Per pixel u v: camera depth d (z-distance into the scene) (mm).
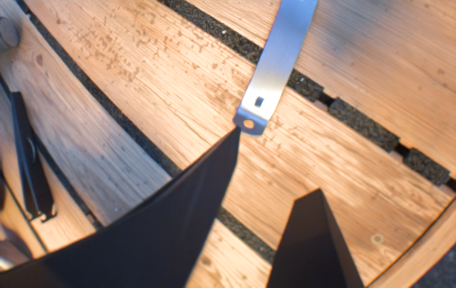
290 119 123
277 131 125
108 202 172
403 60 97
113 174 175
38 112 232
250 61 142
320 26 124
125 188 167
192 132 151
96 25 210
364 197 92
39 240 204
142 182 161
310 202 55
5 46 241
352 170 99
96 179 182
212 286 118
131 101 179
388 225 82
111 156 179
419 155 84
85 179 187
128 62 186
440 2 91
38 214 199
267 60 134
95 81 200
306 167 112
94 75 201
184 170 59
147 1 187
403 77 96
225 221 127
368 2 112
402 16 101
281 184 116
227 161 50
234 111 140
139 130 171
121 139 177
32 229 212
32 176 202
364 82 106
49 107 224
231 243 121
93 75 202
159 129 163
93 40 209
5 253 196
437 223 70
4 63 279
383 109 98
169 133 159
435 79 87
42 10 254
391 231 80
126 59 188
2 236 238
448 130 78
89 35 212
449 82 82
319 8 126
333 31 120
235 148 56
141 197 159
